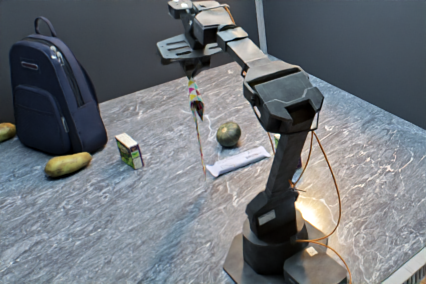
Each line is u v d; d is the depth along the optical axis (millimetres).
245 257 970
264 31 1966
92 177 1228
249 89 747
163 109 1561
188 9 1020
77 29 1474
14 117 1416
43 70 1230
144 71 1668
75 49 1486
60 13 1428
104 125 1461
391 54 1489
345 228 1088
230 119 1515
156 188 1197
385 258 1010
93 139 1301
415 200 1183
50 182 1205
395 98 1536
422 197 1194
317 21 1702
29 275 939
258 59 825
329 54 1710
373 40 1527
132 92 1658
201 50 1014
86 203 1137
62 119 1253
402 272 980
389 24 1456
